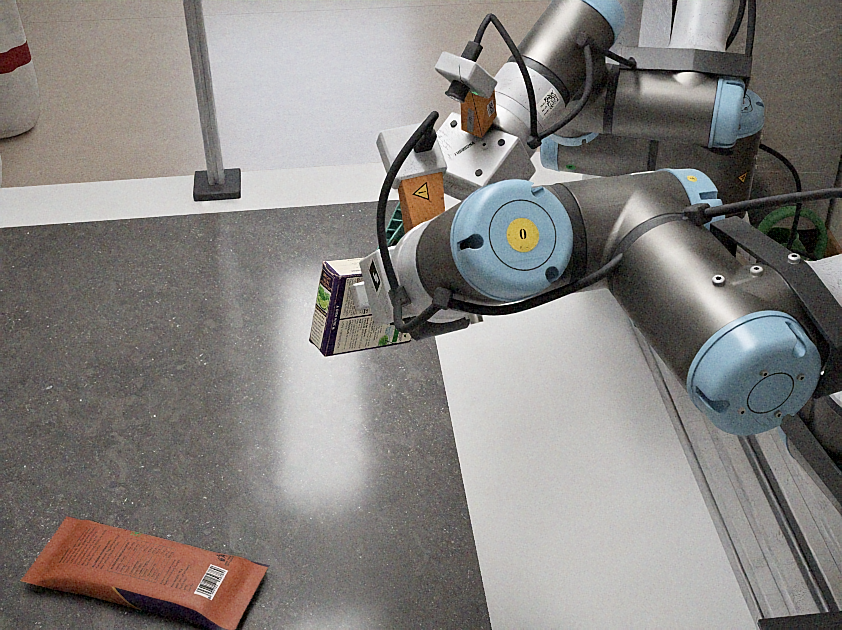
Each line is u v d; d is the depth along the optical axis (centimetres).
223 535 106.0
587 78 94.1
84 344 128.0
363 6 377.5
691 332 57.5
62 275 138.3
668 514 107.7
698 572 102.3
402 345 127.2
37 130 315.0
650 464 112.8
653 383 122.1
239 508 108.6
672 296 59.3
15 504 109.4
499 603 99.9
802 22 229.1
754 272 58.5
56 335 129.3
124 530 103.4
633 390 121.3
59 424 117.9
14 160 302.5
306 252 141.4
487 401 120.2
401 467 112.5
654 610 99.2
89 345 127.8
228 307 132.9
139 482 111.4
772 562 98.8
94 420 118.3
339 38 358.6
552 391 121.3
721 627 97.7
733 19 227.6
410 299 73.1
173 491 110.4
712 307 57.4
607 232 64.0
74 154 304.6
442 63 90.3
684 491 110.0
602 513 107.9
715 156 117.0
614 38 98.6
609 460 113.3
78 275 138.2
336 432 116.5
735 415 56.7
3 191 153.8
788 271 58.5
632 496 109.5
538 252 61.2
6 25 294.2
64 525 105.5
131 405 120.0
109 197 152.3
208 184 152.3
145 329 129.9
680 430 114.4
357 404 119.7
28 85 305.8
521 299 62.8
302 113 320.7
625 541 105.2
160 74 340.6
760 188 252.0
